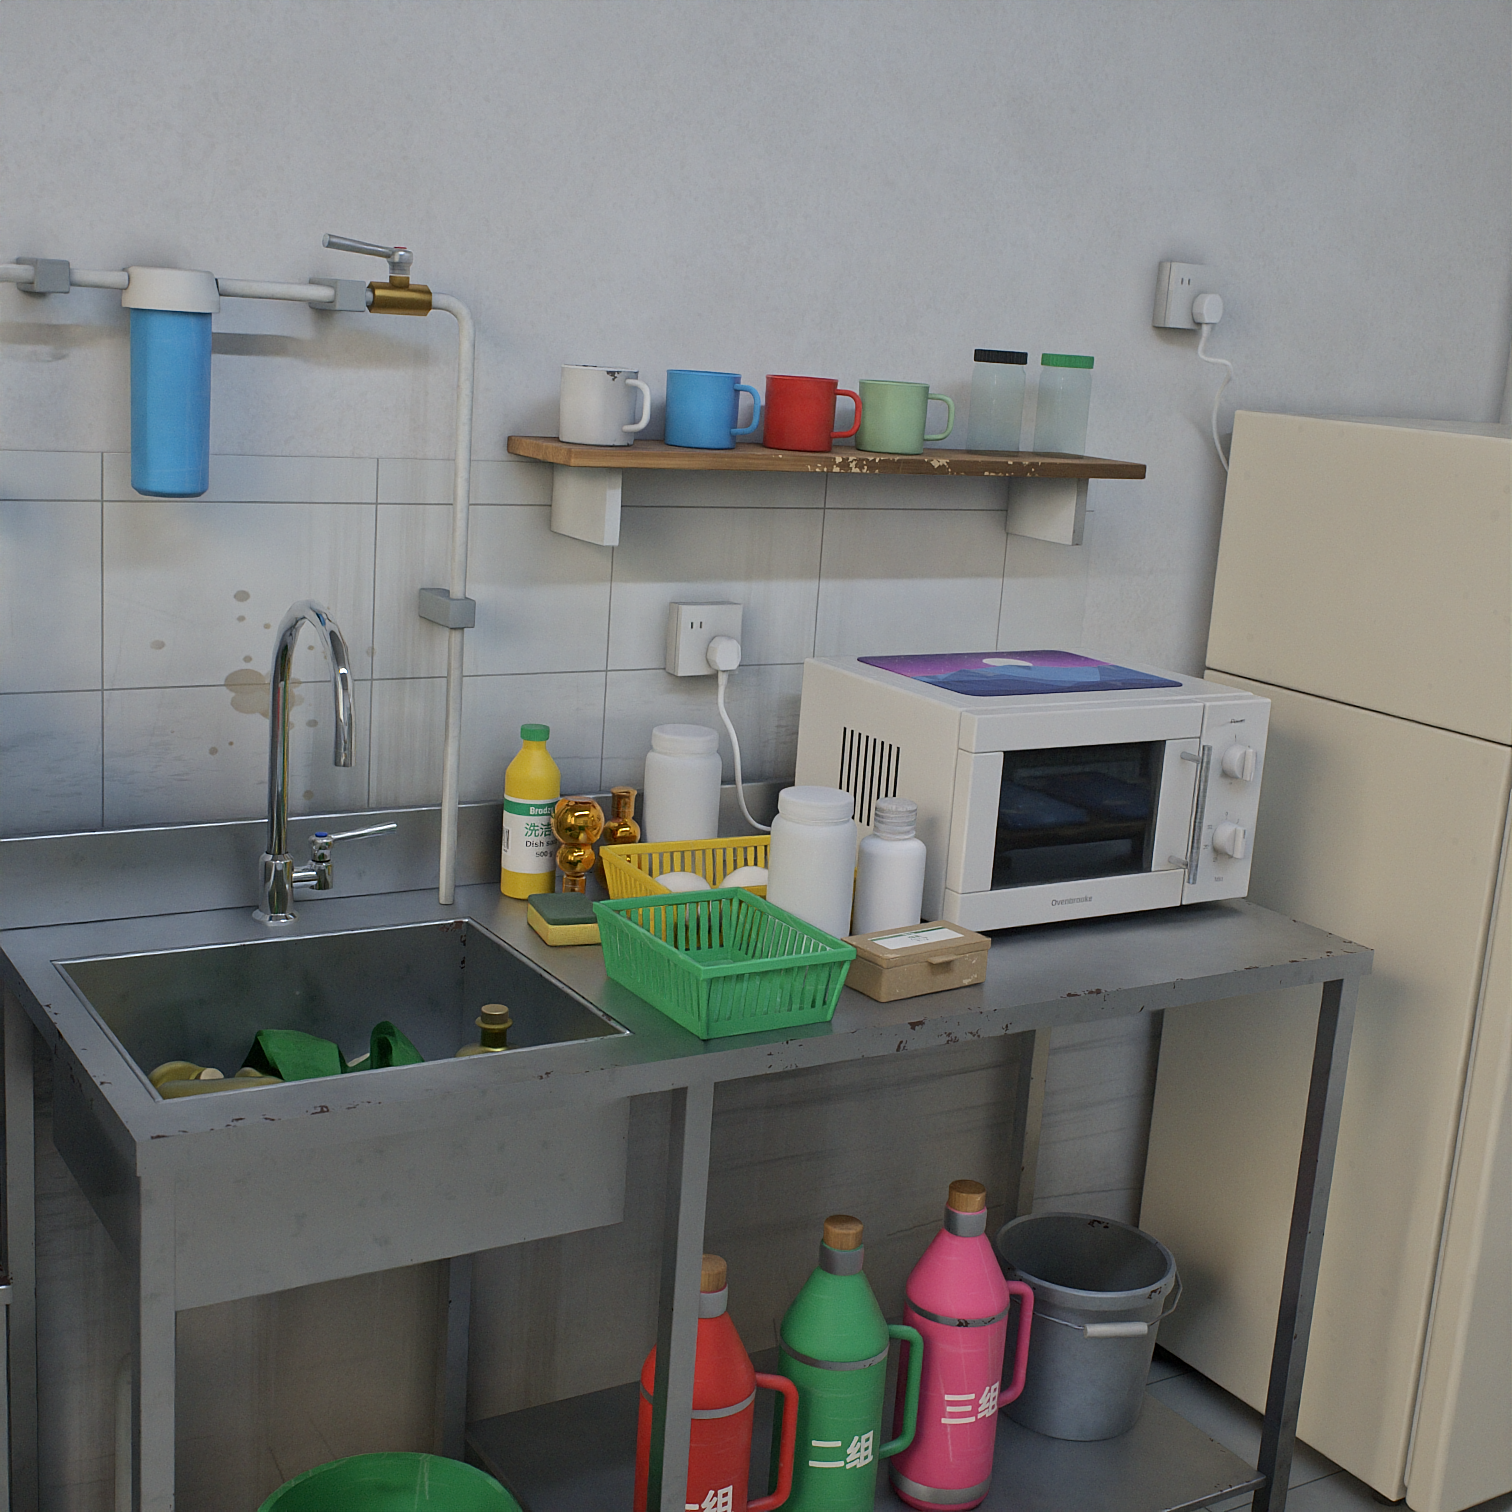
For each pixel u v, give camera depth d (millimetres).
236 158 2065
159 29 1998
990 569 2700
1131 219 2698
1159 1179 3035
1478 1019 2531
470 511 2286
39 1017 1901
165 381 1969
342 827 2269
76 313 2016
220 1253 1746
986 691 2343
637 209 2315
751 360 2438
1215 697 2430
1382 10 2854
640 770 2480
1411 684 2577
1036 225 2618
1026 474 2483
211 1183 1727
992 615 2719
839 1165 2793
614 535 2234
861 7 2411
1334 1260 2743
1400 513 2577
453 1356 2461
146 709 2140
